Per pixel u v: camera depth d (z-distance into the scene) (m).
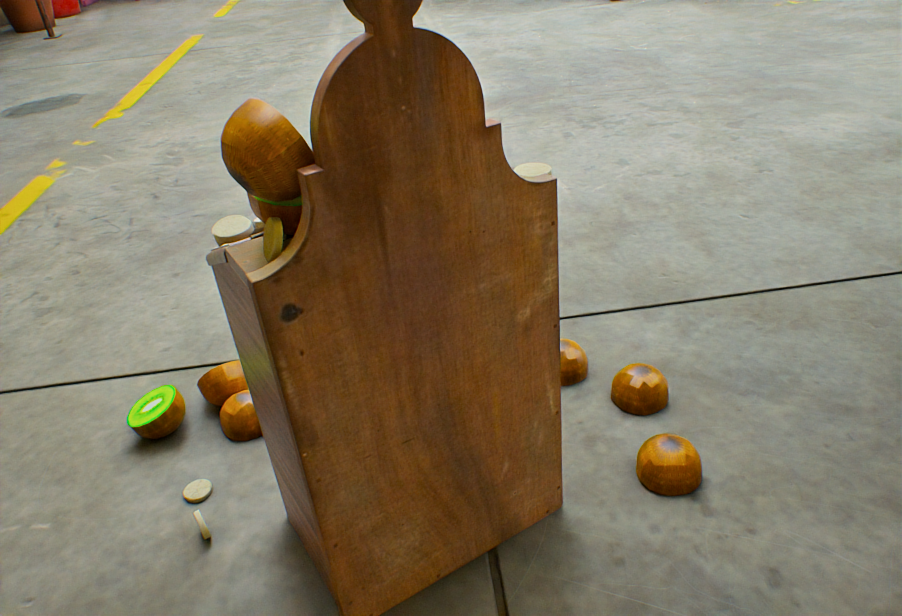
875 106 1.378
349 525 0.476
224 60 2.293
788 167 1.168
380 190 0.386
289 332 0.392
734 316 0.820
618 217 1.067
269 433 0.534
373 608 0.524
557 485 0.586
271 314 0.381
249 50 2.396
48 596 0.572
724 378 0.727
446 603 0.534
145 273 1.048
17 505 0.663
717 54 1.815
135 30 2.965
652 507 0.594
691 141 1.308
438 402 0.474
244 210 1.219
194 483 0.660
